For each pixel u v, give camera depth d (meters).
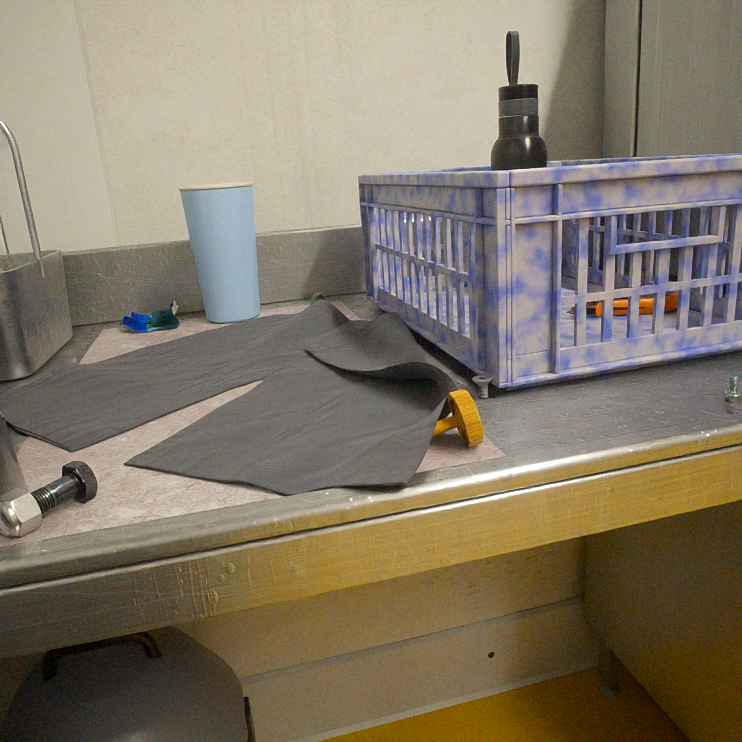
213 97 0.887
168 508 0.358
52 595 0.304
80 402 0.538
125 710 0.771
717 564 0.872
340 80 0.922
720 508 0.852
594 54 1.005
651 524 1.011
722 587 0.868
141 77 0.857
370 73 0.930
